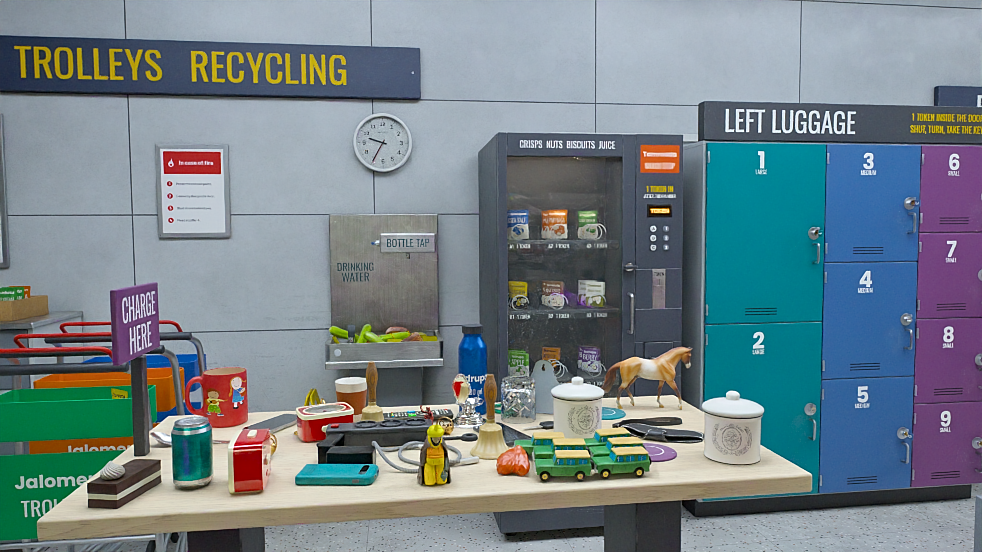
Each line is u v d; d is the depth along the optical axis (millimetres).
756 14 3791
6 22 3268
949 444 3394
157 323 1439
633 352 3051
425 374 3651
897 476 3364
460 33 3571
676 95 3754
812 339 3257
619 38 3691
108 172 3371
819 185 3215
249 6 3418
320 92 3452
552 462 1205
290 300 3530
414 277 3560
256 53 3398
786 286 3222
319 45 3438
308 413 1445
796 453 3280
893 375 3328
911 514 3327
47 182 3335
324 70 3447
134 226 3403
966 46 3982
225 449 1387
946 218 3318
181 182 3404
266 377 3536
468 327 1623
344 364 3190
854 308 3278
